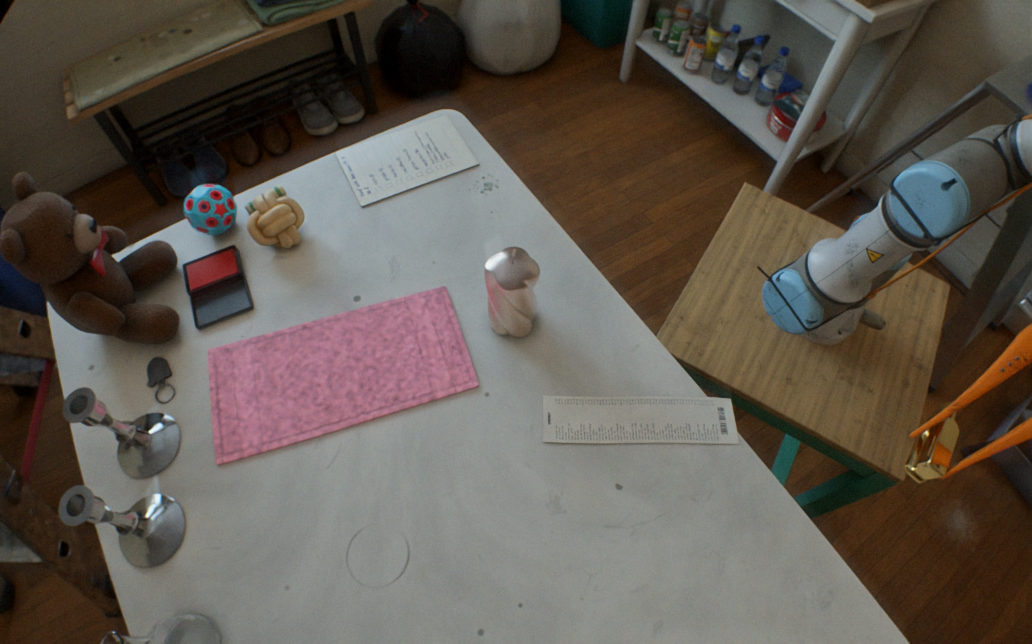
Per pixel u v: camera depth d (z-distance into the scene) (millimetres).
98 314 625
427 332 745
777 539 634
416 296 772
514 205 866
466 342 744
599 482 659
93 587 1062
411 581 597
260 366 709
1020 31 1233
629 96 2139
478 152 920
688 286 900
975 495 1410
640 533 632
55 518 986
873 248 569
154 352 716
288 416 678
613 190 1888
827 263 638
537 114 2062
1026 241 1362
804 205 1898
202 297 757
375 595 588
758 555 624
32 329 990
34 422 1002
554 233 842
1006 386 1581
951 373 1596
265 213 750
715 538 633
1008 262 1198
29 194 560
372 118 2019
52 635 1131
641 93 2152
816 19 1361
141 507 609
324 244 814
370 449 667
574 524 634
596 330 762
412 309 761
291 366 711
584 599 596
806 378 827
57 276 575
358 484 646
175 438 655
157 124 1851
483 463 665
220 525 613
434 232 833
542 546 621
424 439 676
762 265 928
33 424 998
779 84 1767
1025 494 1399
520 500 645
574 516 639
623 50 2291
